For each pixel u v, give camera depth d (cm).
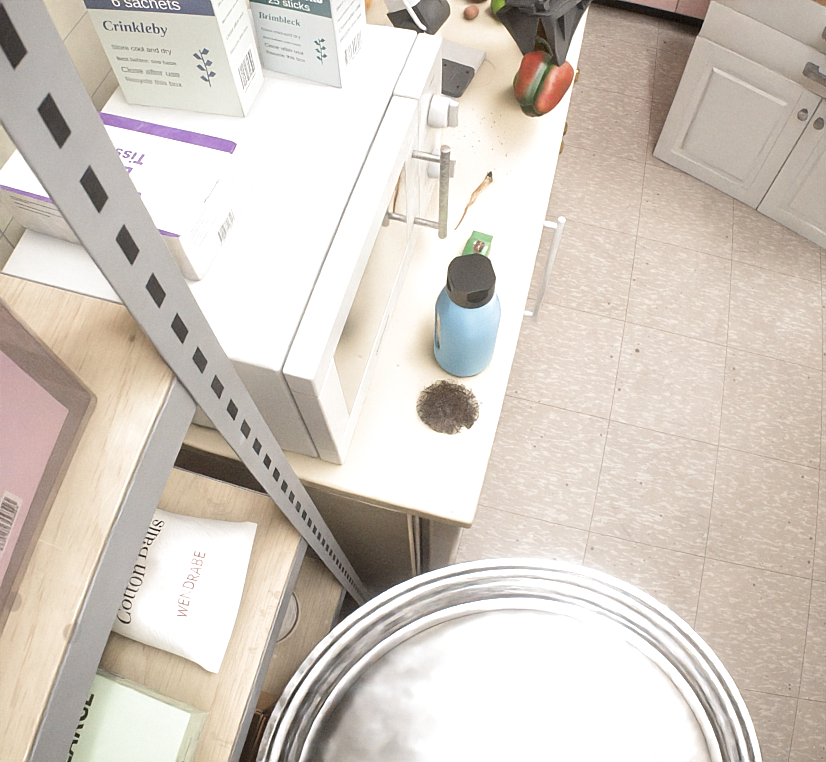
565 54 90.1
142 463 35.1
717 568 164.4
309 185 69.6
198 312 37.3
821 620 157.0
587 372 189.0
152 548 67.8
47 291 39.5
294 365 61.0
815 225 202.7
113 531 33.4
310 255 65.9
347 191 69.3
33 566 32.3
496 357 90.8
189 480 78.5
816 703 147.9
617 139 226.5
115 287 28.6
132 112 75.2
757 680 151.5
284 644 109.9
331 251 66.3
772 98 178.3
